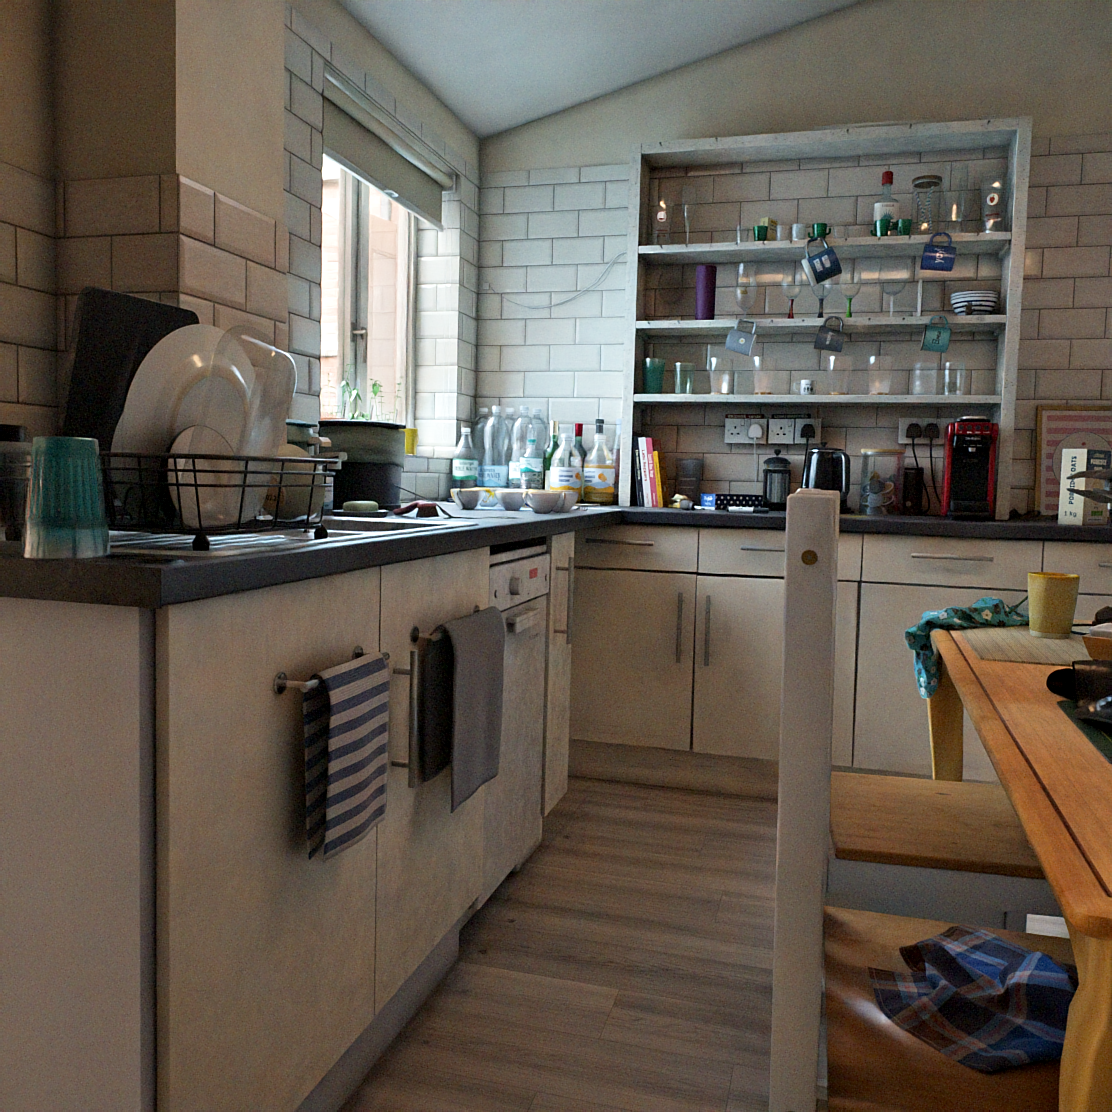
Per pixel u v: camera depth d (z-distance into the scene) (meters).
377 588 1.457
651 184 3.521
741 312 3.463
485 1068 1.636
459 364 3.587
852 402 3.177
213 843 1.088
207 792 1.073
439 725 1.662
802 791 0.863
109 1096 1.028
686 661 3.041
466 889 1.893
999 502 3.067
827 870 1.481
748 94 3.417
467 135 3.576
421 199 3.326
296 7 2.438
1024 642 1.613
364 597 1.417
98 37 1.673
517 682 2.177
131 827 1.000
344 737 1.245
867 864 1.467
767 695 2.978
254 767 1.160
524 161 3.654
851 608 2.894
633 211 3.329
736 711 3.007
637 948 2.069
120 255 1.678
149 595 0.951
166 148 1.649
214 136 1.743
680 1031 1.762
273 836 1.208
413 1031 1.739
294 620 1.233
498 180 3.681
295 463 1.339
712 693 3.024
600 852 2.593
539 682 2.347
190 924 1.054
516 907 2.249
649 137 3.521
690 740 3.062
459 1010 1.811
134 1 1.649
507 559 2.082
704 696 3.032
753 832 2.772
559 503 2.671
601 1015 1.807
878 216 3.204
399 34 2.861
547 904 2.270
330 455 1.673
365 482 2.382
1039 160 3.171
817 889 0.865
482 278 3.722
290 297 2.457
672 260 3.451
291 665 1.231
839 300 3.368
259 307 1.889
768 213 3.415
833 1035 0.969
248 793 1.150
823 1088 1.260
